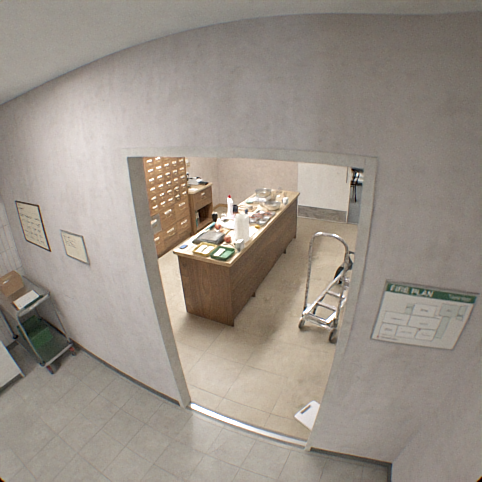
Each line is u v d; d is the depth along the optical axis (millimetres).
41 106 1561
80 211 1735
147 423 2044
